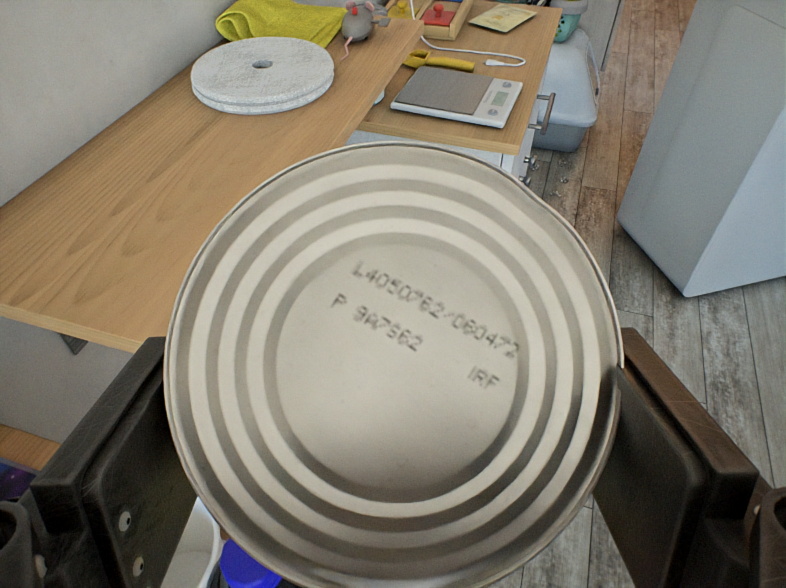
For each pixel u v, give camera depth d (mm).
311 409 89
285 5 783
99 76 554
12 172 487
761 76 1257
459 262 92
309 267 91
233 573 209
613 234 1906
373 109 959
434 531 89
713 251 1539
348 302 91
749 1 1255
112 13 553
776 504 67
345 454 89
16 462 424
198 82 604
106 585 77
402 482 89
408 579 88
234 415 89
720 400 1442
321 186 92
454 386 90
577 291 93
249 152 538
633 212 1798
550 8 1269
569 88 2066
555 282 93
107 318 391
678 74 1498
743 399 1444
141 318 391
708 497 70
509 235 93
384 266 91
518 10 1232
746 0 1262
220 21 704
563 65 2024
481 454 90
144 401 85
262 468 89
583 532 1216
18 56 470
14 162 487
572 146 2237
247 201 92
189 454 88
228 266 91
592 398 92
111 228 460
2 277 422
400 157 93
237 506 87
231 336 90
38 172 512
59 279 419
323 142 549
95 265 429
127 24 574
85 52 532
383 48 702
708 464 70
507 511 89
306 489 88
